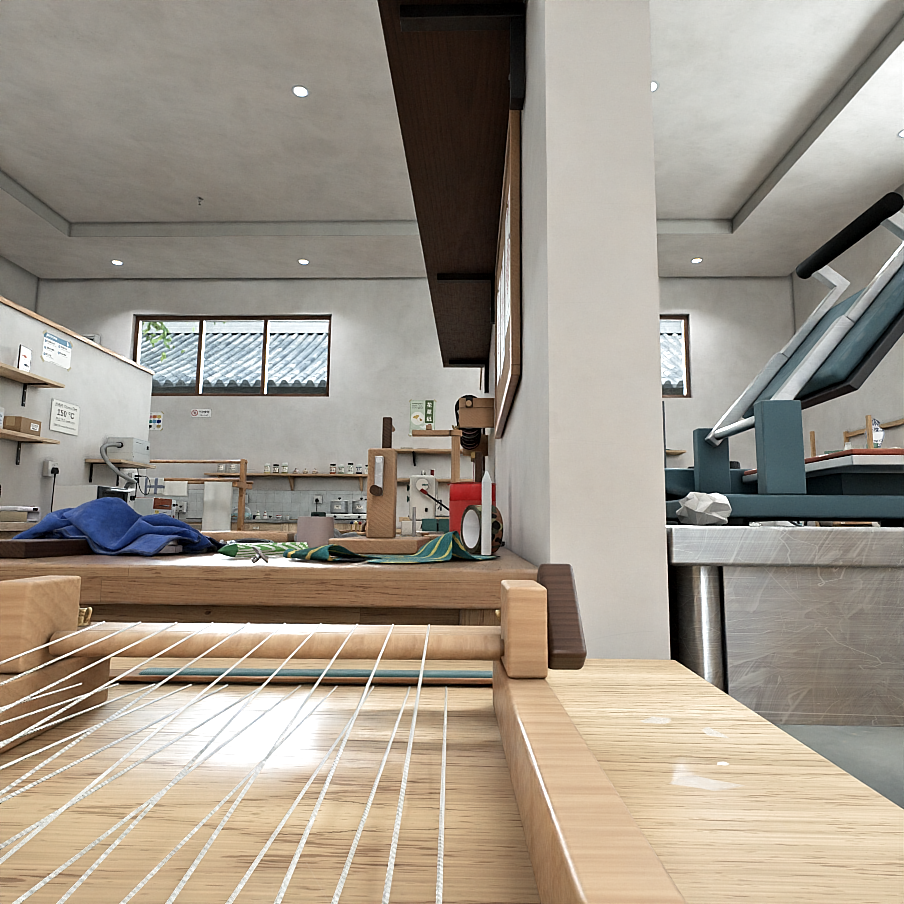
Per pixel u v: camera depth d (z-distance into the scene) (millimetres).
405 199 5724
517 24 818
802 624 550
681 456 6909
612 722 305
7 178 5390
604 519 529
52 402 3665
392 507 876
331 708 324
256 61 4039
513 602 273
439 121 1065
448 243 1522
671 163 5120
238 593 550
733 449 6902
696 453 988
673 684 382
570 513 531
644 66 580
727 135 4749
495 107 1028
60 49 3951
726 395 6979
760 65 4030
